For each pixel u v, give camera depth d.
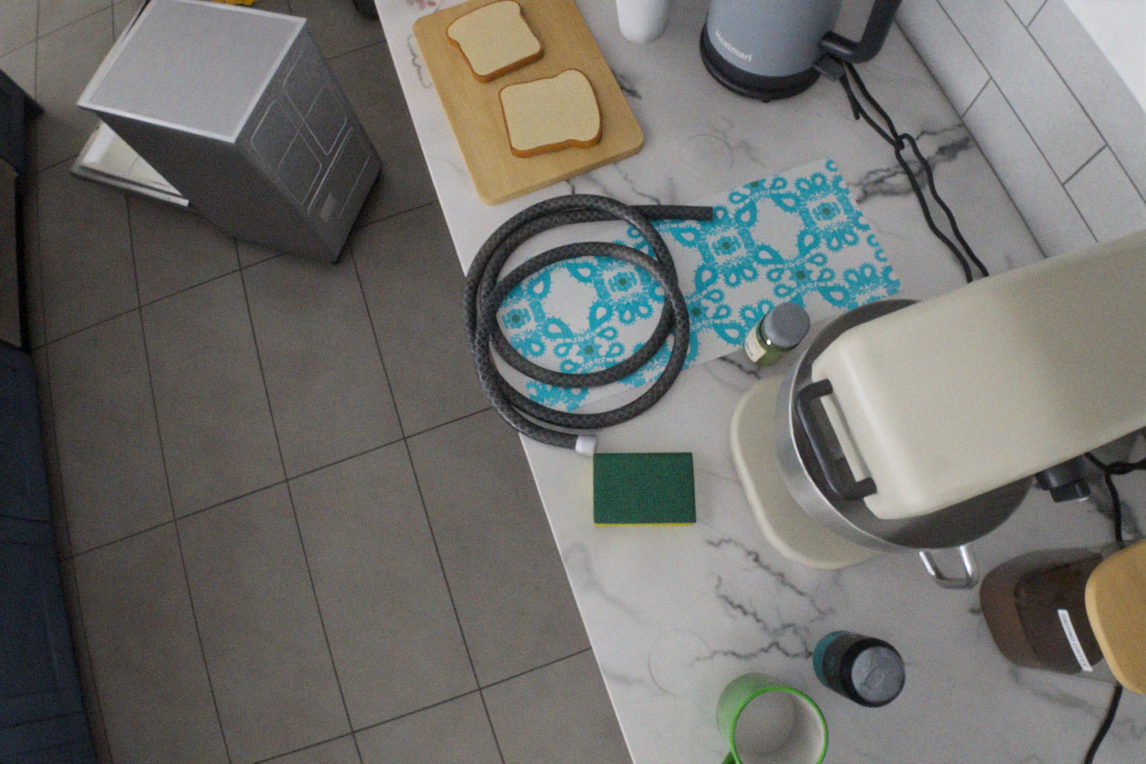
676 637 0.649
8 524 1.362
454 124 0.806
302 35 1.309
